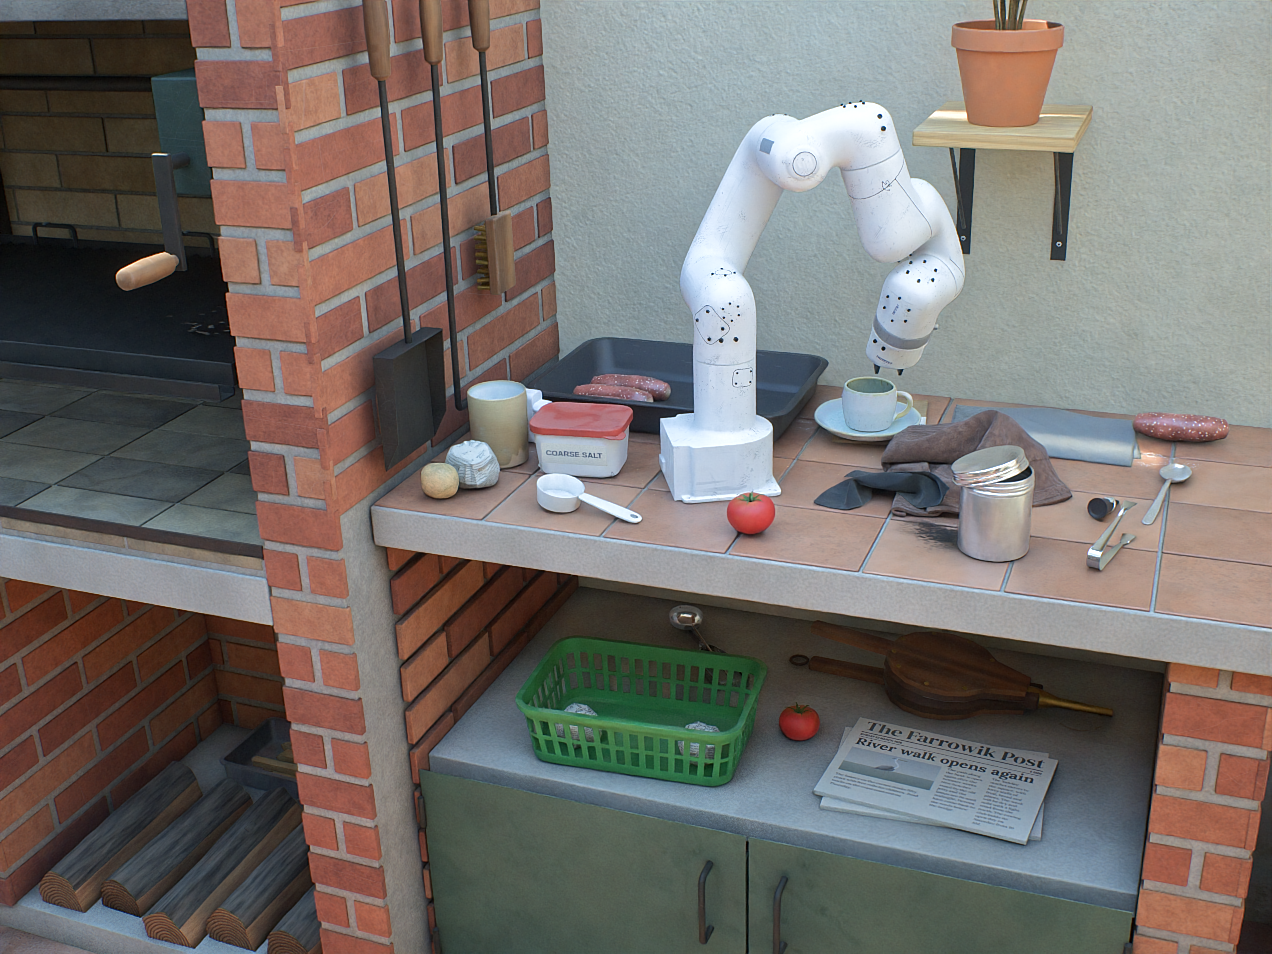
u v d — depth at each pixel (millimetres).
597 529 1829
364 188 1826
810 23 2098
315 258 1748
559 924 2120
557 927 2123
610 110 2258
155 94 1713
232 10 1633
